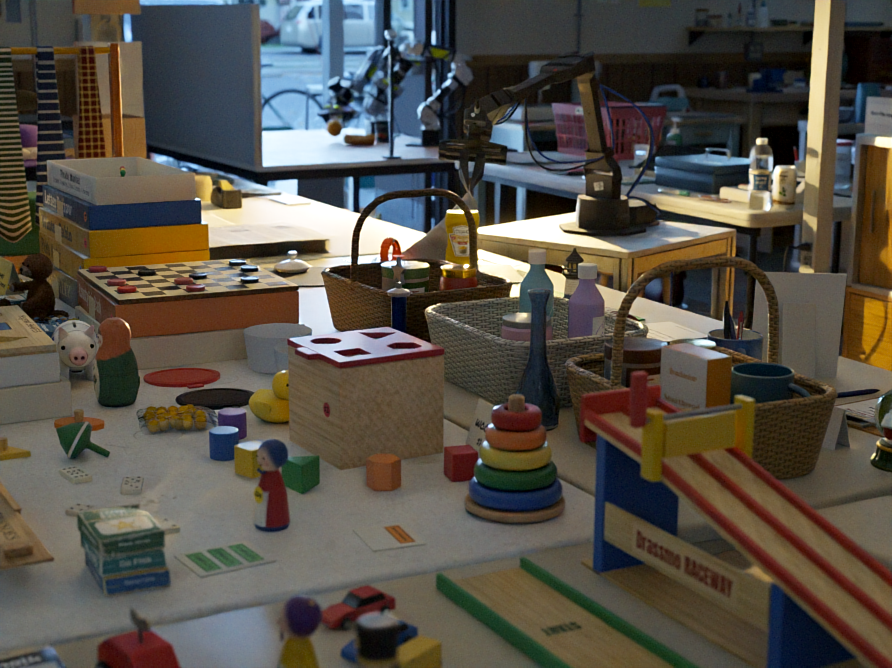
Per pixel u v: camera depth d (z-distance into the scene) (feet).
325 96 31.314
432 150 21.028
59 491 5.681
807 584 4.035
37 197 10.459
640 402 4.415
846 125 21.128
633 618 4.525
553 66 11.247
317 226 12.684
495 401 6.954
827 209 13.749
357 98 34.951
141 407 6.886
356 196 24.909
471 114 10.314
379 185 28.208
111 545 4.632
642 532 4.618
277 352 7.178
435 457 6.144
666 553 4.513
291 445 6.300
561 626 4.412
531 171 17.180
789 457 5.830
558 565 4.954
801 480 5.872
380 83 21.247
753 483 4.507
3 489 5.292
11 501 5.164
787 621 4.068
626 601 4.655
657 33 26.898
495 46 25.369
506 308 7.754
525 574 4.821
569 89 26.234
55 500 5.577
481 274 8.503
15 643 4.323
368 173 19.599
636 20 26.628
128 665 3.928
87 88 10.469
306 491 5.686
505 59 25.491
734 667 4.191
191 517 5.400
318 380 6.049
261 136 18.715
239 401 6.921
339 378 5.880
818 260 13.819
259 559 4.970
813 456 5.897
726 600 4.268
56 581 4.788
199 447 6.263
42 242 9.811
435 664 4.092
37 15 21.669
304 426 6.218
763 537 4.229
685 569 4.433
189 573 4.863
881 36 29.386
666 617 4.534
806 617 4.099
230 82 19.197
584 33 26.163
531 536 5.226
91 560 4.764
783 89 26.931
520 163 17.917
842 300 7.356
